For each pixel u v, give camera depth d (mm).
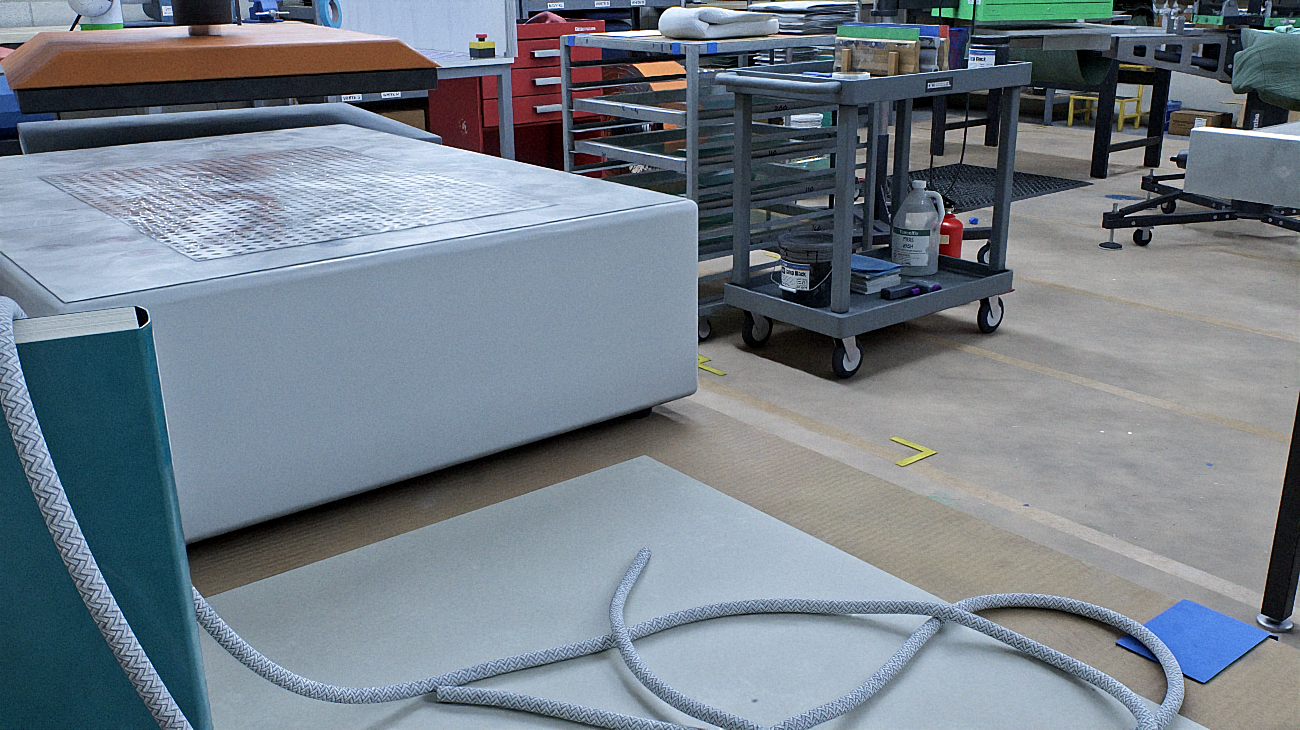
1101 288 4353
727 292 3637
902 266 3723
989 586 510
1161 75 6689
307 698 436
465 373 595
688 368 691
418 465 590
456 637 474
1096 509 2611
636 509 583
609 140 4071
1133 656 458
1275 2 4542
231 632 371
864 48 3483
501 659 449
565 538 555
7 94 2074
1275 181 1970
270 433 536
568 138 4033
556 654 454
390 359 566
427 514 583
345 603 500
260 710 429
